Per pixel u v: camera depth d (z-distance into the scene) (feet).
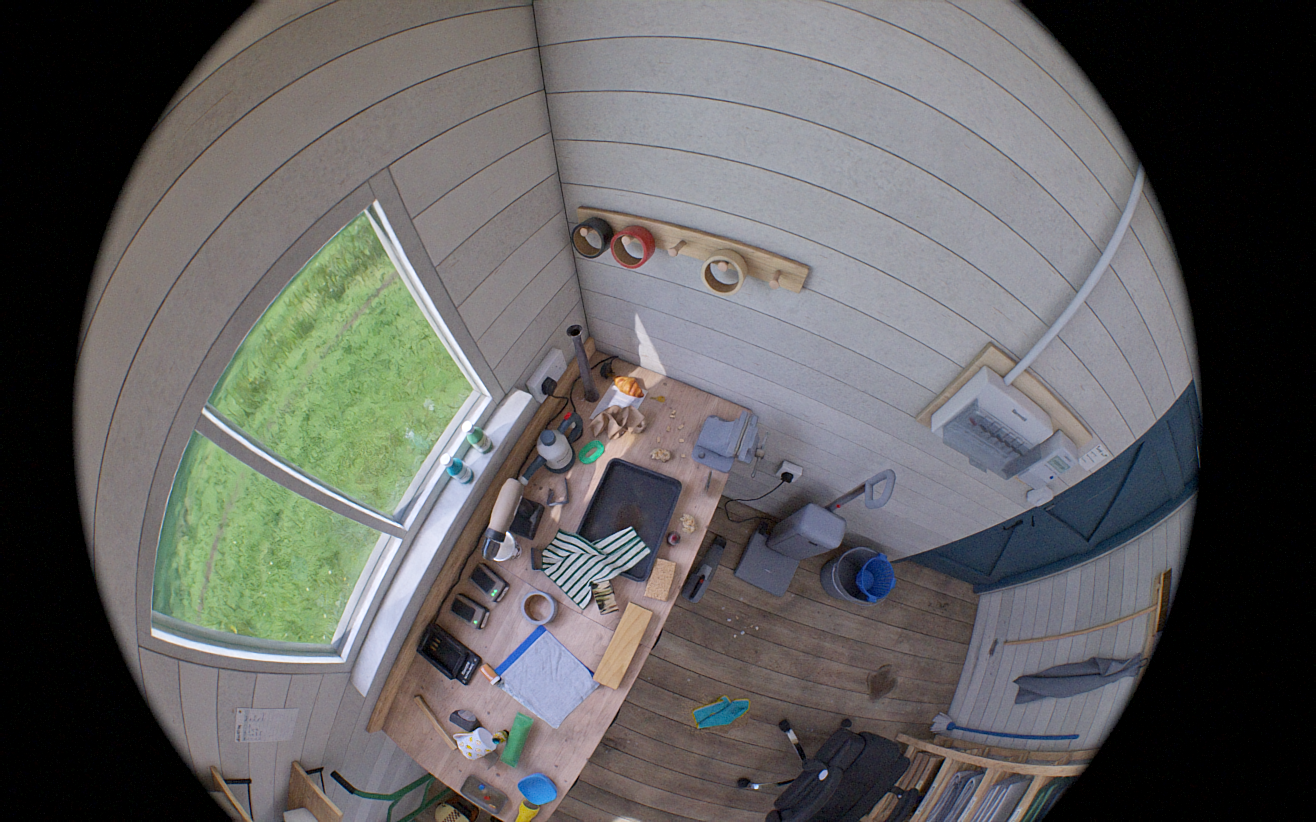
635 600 2.912
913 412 2.571
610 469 3.471
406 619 2.453
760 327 2.795
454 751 2.092
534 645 2.698
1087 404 1.122
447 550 2.857
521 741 2.127
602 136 1.902
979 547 3.749
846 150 1.320
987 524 3.022
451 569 2.892
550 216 2.489
